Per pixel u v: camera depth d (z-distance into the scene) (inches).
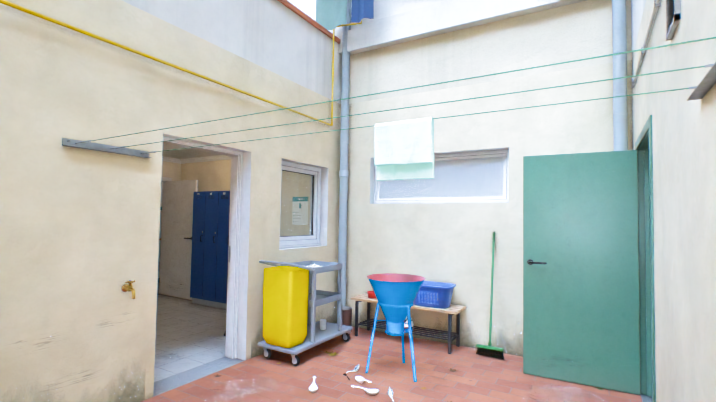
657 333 93.49
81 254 104.12
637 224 129.59
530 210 145.17
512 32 170.29
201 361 151.09
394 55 198.74
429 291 170.29
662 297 86.43
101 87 108.62
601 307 133.34
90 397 105.78
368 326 184.90
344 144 205.54
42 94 96.94
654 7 87.04
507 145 169.31
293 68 178.68
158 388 126.79
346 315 189.80
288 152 175.39
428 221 185.83
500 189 175.11
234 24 149.27
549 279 141.20
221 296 236.22
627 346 129.44
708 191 51.68
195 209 251.76
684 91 64.64
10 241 91.44
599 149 152.09
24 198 93.74
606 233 133.59
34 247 95.36
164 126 124.57
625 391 129.16
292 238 184.06
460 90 180.78
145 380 118.79
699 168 55.93
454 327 177.44
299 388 128.61
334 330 173.58
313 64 191.56
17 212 92.58
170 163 285.37
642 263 129.97
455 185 185.47
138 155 115.76
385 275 155.02
